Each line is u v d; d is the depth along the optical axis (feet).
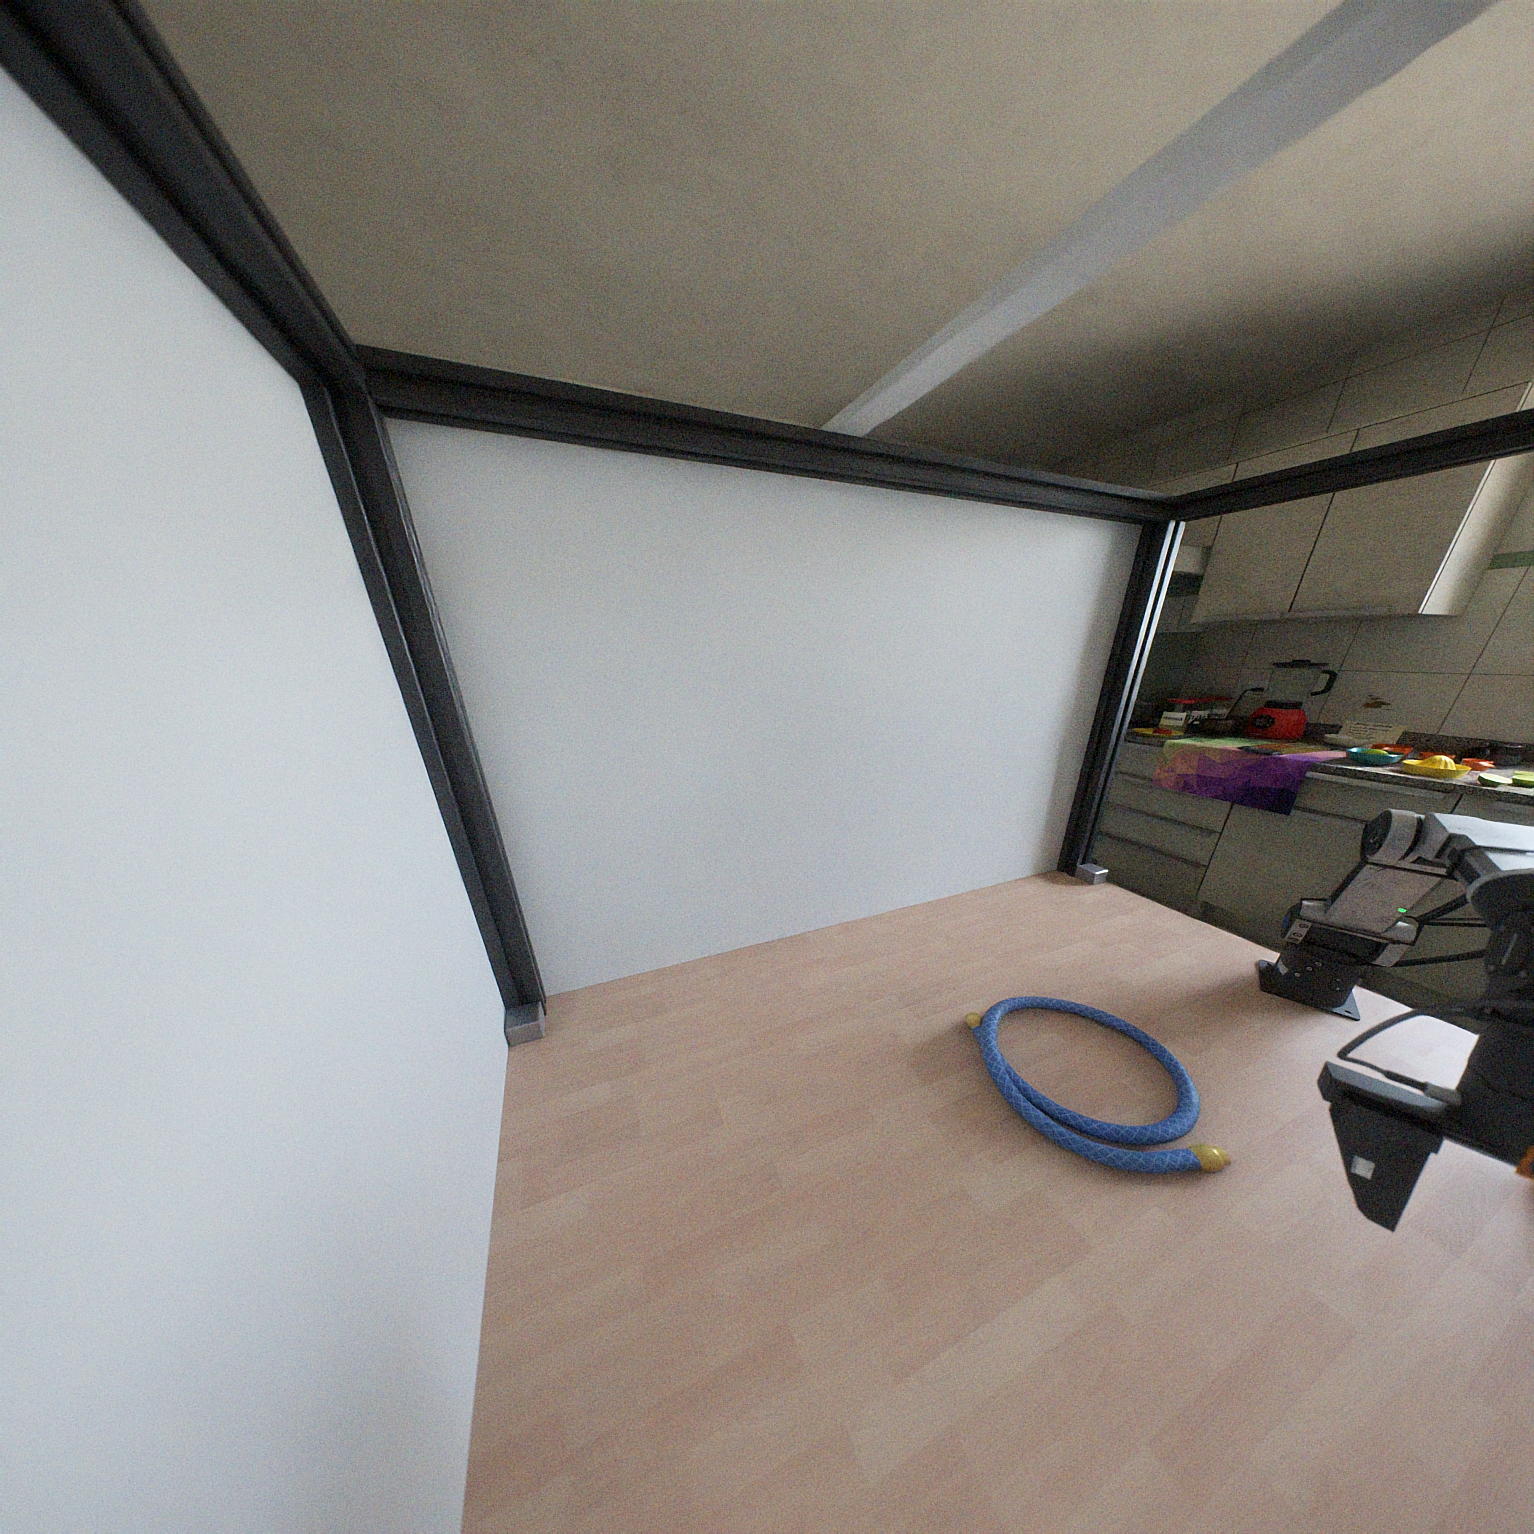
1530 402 4.148
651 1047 1.884
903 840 2.682
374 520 1.307
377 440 1.234
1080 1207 1.337
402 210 3.681
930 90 2.910
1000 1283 1.178
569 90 2.899
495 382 1.280
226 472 0.788
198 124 0.643
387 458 1.257
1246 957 2.409
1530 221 3.834
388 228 3.837
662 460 1.597
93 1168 0.402
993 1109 1.623
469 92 2.907
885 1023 1.998
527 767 1.780
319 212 3.694
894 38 2.661
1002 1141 1.517
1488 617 5.015
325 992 0.772
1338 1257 1.225
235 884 0.626
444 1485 0.828
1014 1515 0.863
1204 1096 1.665
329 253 4.075
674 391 6.280
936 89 2.905
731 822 2.207
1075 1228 1.289
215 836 0.608
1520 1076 0.827
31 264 0.513
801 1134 1.543
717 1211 1.333
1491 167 3.399
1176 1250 1.241
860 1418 0.973
